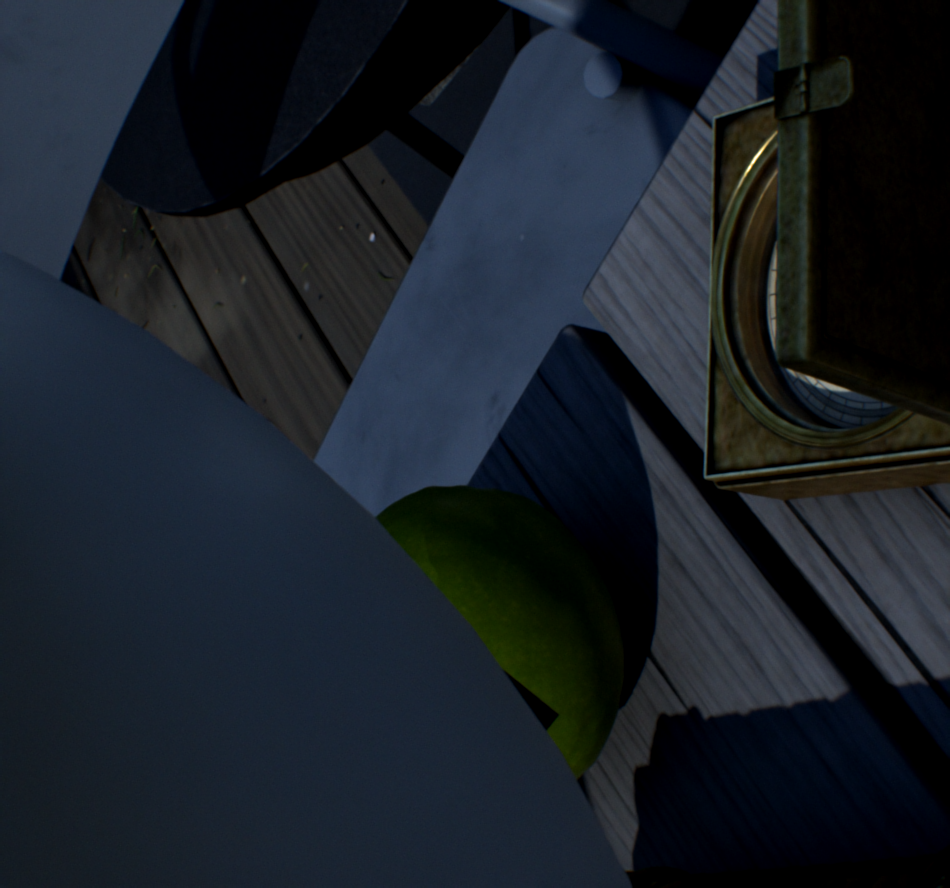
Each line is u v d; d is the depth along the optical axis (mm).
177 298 2157
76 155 901
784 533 350
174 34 1210
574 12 811
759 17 376
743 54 379
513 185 908
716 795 353
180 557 54
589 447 400
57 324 63
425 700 59
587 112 870
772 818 340
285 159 1134
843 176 240
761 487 335
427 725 58
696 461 382
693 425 375
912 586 323
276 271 1980
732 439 334
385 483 957
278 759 50
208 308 2090
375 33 1063
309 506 64
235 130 1163
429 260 956
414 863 52
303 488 65
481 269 919
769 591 351
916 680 319
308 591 58
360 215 1862
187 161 1213
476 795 58
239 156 1164
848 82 229
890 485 325
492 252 914
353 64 1077
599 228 850
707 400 340
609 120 856
